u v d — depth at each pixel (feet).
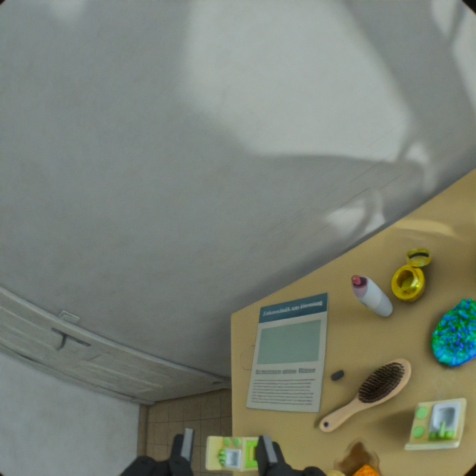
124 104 1.467
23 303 3.042
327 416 1.564
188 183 1.904
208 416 5.528
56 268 2.577
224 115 1.558
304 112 1.538
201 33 1.195
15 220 2.077
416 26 1.039
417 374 1.342
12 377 4.842
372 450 1.257
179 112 1.533
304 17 1.118
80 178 1.824
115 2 1.004
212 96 1.469
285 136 1.658
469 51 1.049
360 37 1.166
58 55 1.169
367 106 1.479
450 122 1.471
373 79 1.345
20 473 3.400
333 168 1.821
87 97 1.402
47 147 1.611
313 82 1.397
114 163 1.759
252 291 2.845
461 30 0.958
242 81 1.406
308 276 2.412
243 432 2.015
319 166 1.812
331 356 1.873
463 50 1.059
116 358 4.419
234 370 2.469
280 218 2.146
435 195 1.956
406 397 1.313
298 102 1.493
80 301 3.032
